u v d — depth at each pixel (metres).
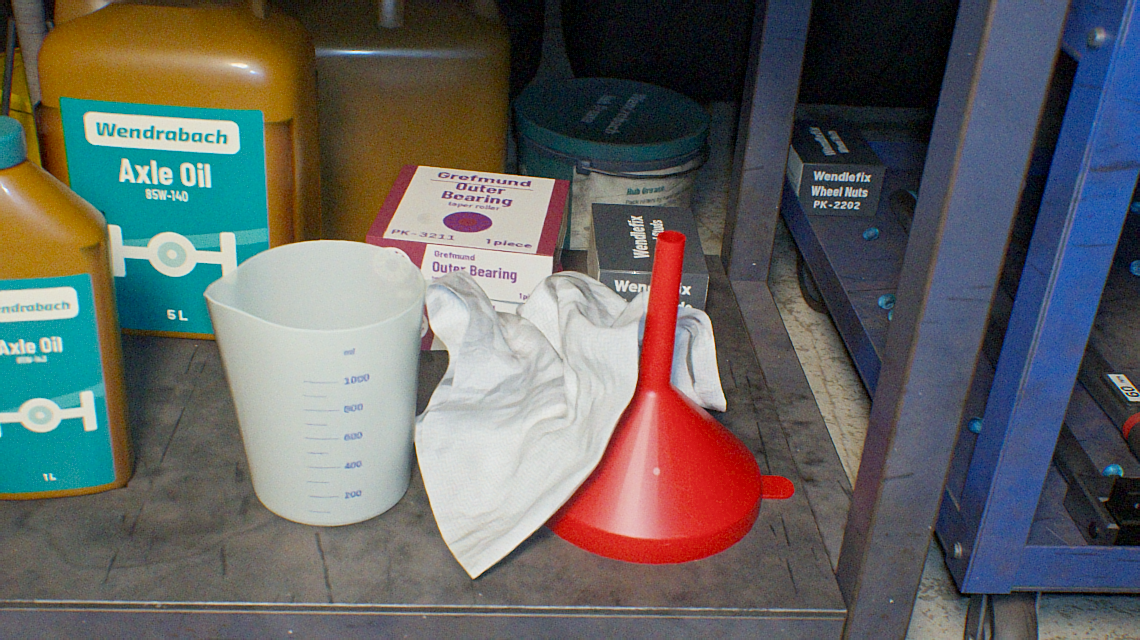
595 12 1.736
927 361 0.717
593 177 1.407
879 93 1.907
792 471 0.931
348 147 1.260
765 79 1.106
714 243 1.643
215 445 0.913
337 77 1.224
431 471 0.851
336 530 0.841
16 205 0.752
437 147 1.274
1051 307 0.781
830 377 1.378
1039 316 0.784
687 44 1.740
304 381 0.779
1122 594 1.102
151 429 0.924
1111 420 1.087
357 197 1.287
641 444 0.844
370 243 1.009
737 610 0.802
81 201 0.789
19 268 0.765
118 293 1.011
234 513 0.849
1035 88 0.642
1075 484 0.957
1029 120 0.650
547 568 0.823
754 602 0.808
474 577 0.795
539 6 1.993
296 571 0.805
